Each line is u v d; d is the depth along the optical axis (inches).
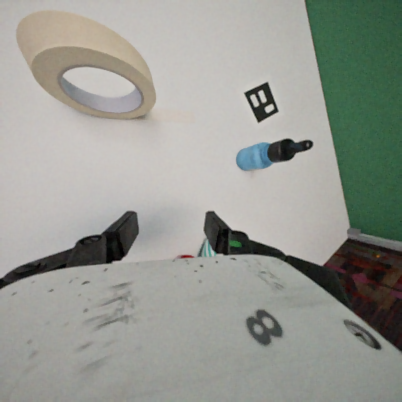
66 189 5.33
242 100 7.53
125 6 4.82
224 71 6.77
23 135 4.55
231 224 9.41
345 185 14.50
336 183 14.19
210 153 7.50
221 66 6.65
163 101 5.99
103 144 5.48
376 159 11.11
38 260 2.19
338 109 10.26
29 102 4.43
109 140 5.53
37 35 2.50
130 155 5.95
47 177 5.03
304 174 11.52
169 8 5.32
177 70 5.93
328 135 11.62
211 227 3.99
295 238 13.39
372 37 7.24
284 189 10.89
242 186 9.01
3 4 3.82
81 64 2.96
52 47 2.56
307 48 8.54
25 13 4.00
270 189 10.21
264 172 9.54
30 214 5.08
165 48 5.57
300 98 9.29
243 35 6.73
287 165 10.36
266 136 8.85
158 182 6.72
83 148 5.25
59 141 4.93
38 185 4.98
